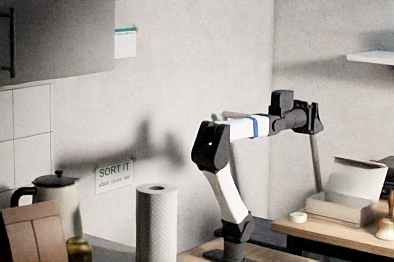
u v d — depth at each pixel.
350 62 3.362
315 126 2.624
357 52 3.336
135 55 2.873
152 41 2.937
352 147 3.411
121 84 2.838
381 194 3.064
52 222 2.079
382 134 3.322
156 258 2.265
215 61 3.252
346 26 3.348
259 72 3.512
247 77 3.445
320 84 3.459
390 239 2.609
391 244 2.576
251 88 3.480
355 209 2.737
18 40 2.042
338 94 3.416
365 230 2.715
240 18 3.350
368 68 3.317
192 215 3.265
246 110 3.471
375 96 3.317
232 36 3.322
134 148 2.936
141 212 2.256
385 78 3.279
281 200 3.656
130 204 2.958
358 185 2.879
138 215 2.267
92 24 2.243
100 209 2.835
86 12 2.218
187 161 3.193
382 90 3.294
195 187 3.256
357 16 3.312
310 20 3.443
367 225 2.768
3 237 2.045
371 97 3.328
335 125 3.444
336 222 2.791
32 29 2.074
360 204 2.858
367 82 3.329
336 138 3.450
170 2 2.987
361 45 3.321
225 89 3.331
